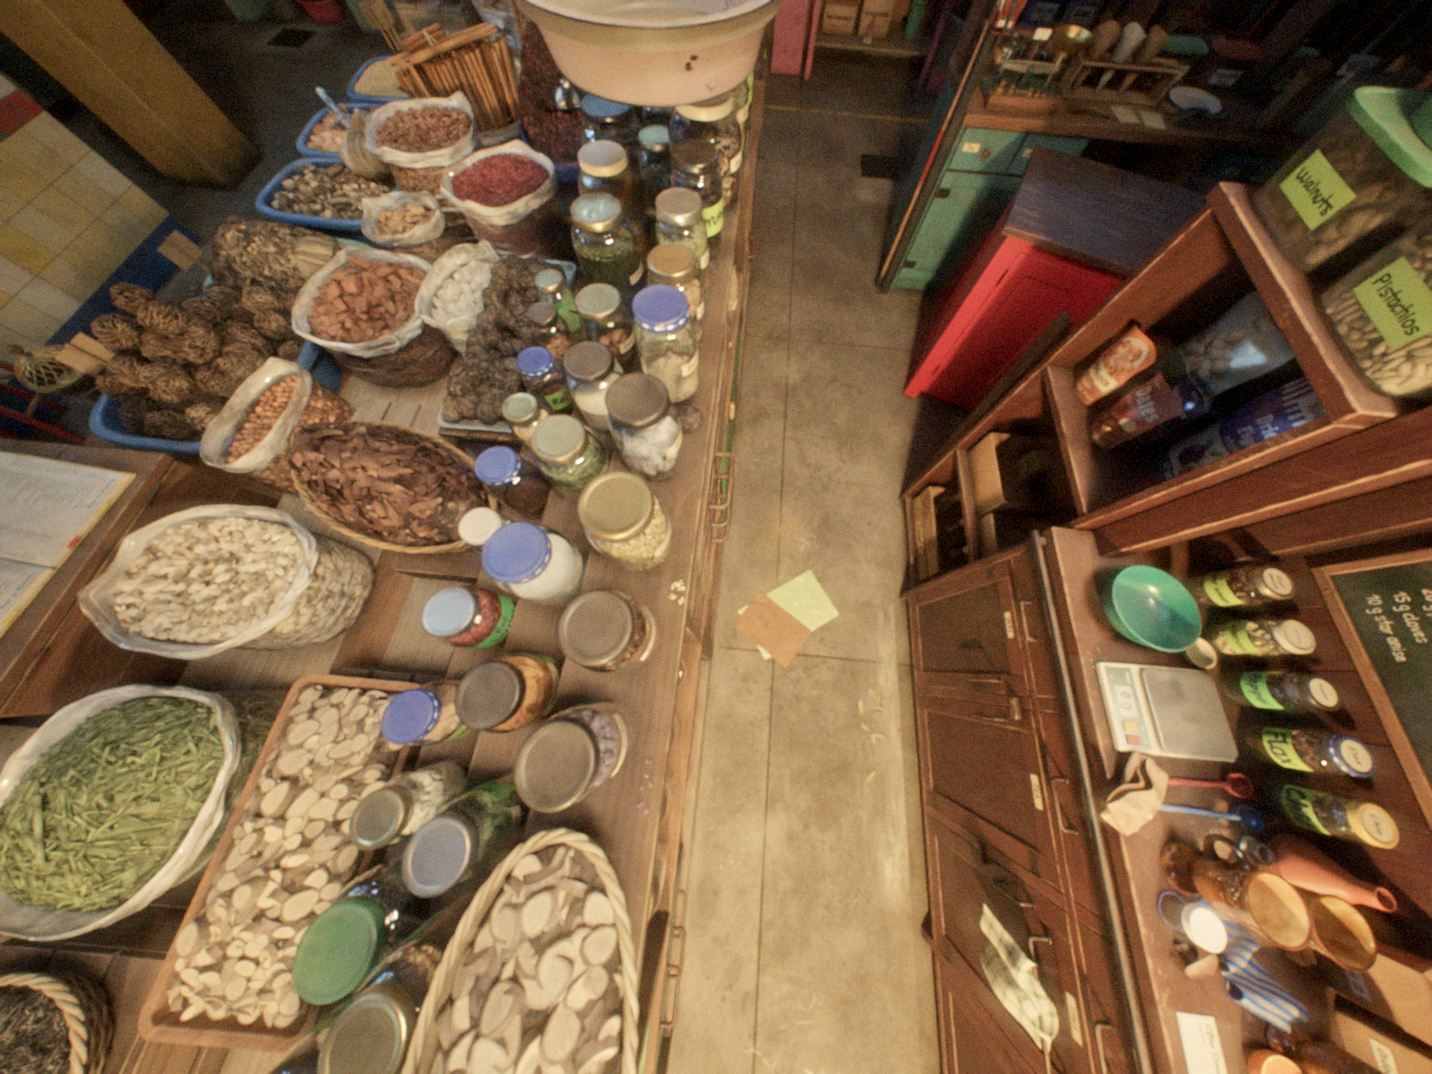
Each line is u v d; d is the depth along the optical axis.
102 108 2.218
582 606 0.314
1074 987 0.781
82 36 1.971
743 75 0.484
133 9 3.270
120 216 2.095
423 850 0.339
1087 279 1.376
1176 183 1.866
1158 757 0.745
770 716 1.563
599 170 0.696
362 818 0.417
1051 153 1.505
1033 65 1.640
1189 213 1.397
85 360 0.934
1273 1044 0.600
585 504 0.342
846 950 1.311
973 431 1.359
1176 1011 0.616
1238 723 0.772
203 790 0.565
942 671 1.359
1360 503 0.676
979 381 1.904
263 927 0.464
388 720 0.442
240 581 0.714
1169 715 0.729
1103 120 1.675
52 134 1.875
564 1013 0.265
